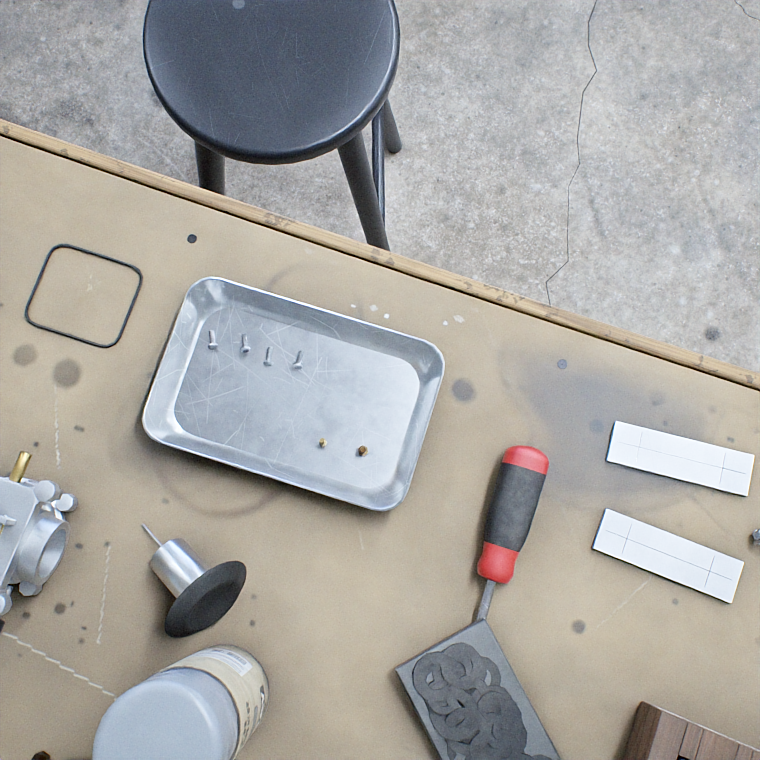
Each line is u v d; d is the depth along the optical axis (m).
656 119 1.715
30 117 1.725
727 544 0.684
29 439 0.702
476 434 0.701
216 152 1.067
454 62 1.741
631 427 0.696
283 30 1.078
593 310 1.647
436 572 0.681
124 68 1.743
